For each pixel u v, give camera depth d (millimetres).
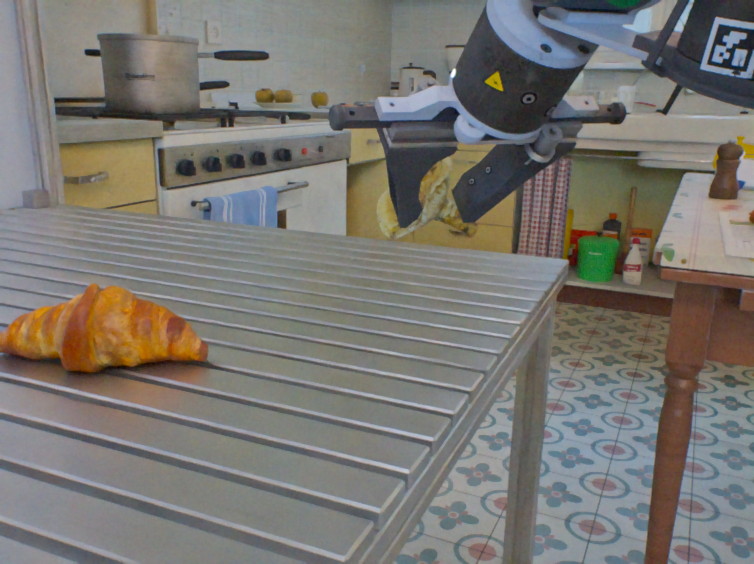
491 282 761
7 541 317
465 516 1631
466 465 1852
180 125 1905
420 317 638
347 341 574
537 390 886
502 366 573
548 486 1763
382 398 471
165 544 316
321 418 445
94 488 364
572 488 1757
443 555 1493
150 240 937
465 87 347
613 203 3614
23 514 337
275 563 305
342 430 424
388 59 3899
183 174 1585
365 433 421
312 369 515
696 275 961
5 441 404
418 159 378
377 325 614
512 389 2331
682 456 1093
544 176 3200
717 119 2800
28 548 313
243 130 1785
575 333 2891
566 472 1830
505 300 696
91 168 1378
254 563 305
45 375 496
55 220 1054
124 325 495
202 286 722
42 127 1135
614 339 2831
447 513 1641
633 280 3184
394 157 371
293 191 2032
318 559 315
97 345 486
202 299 678
